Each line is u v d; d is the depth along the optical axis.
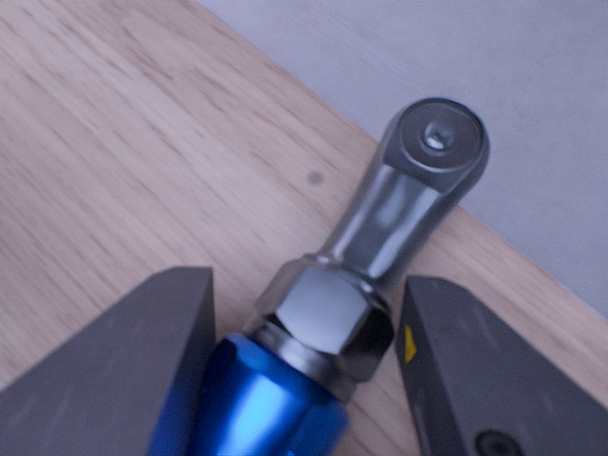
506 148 1.177
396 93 1.230
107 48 0.194
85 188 0.175
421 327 0.110
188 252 0.166
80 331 0.100
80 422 0.079
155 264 0.165
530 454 0.078
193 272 0.123
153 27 0.197
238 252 0.166
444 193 0.138
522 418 0.085
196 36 0.195
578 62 1.253
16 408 0.081
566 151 1.172
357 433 0.147
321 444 0.115
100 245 0.168
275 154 0.178
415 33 1.289
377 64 1.259
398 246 0.133
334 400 0.119
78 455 0.073
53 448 0.074
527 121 1.200
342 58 1.267
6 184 0.176
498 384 0.092
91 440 0.076
